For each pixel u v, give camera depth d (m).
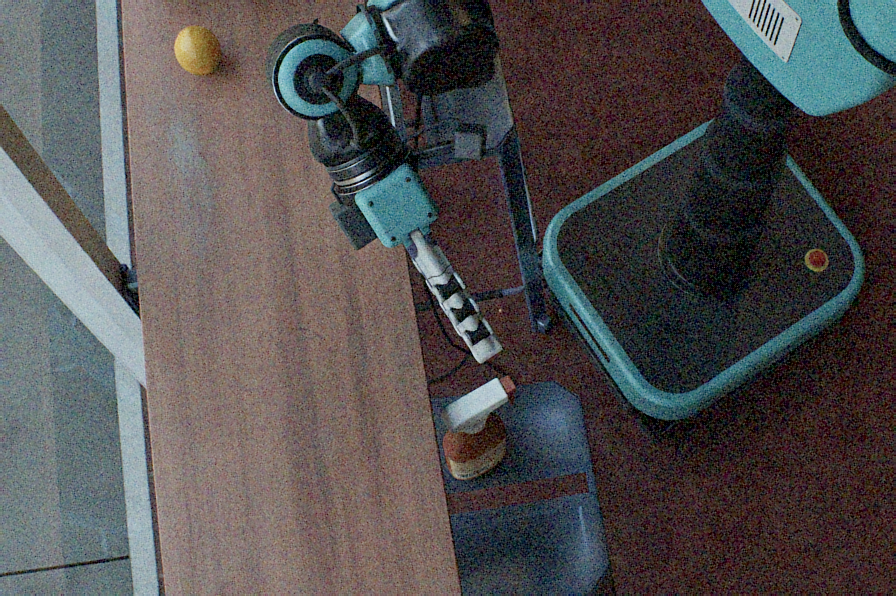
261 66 1.643
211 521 1.428
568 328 2.559
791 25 1.424
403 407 1.462
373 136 0.951
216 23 1.674
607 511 2.464
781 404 2.516
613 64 2.828
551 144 2.765
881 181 2.679
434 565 1.393
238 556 1.411
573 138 2.766
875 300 2.581
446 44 0.912
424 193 0.959
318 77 0.904
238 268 1.540
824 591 2.372
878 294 2.585
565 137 2.769
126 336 1.701
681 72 2.809
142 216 1.576
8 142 1.206
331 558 1.404
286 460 1.449
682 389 2.295
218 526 1.425
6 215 1.316
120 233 2.600
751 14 1.492
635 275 2.382
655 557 2.424
